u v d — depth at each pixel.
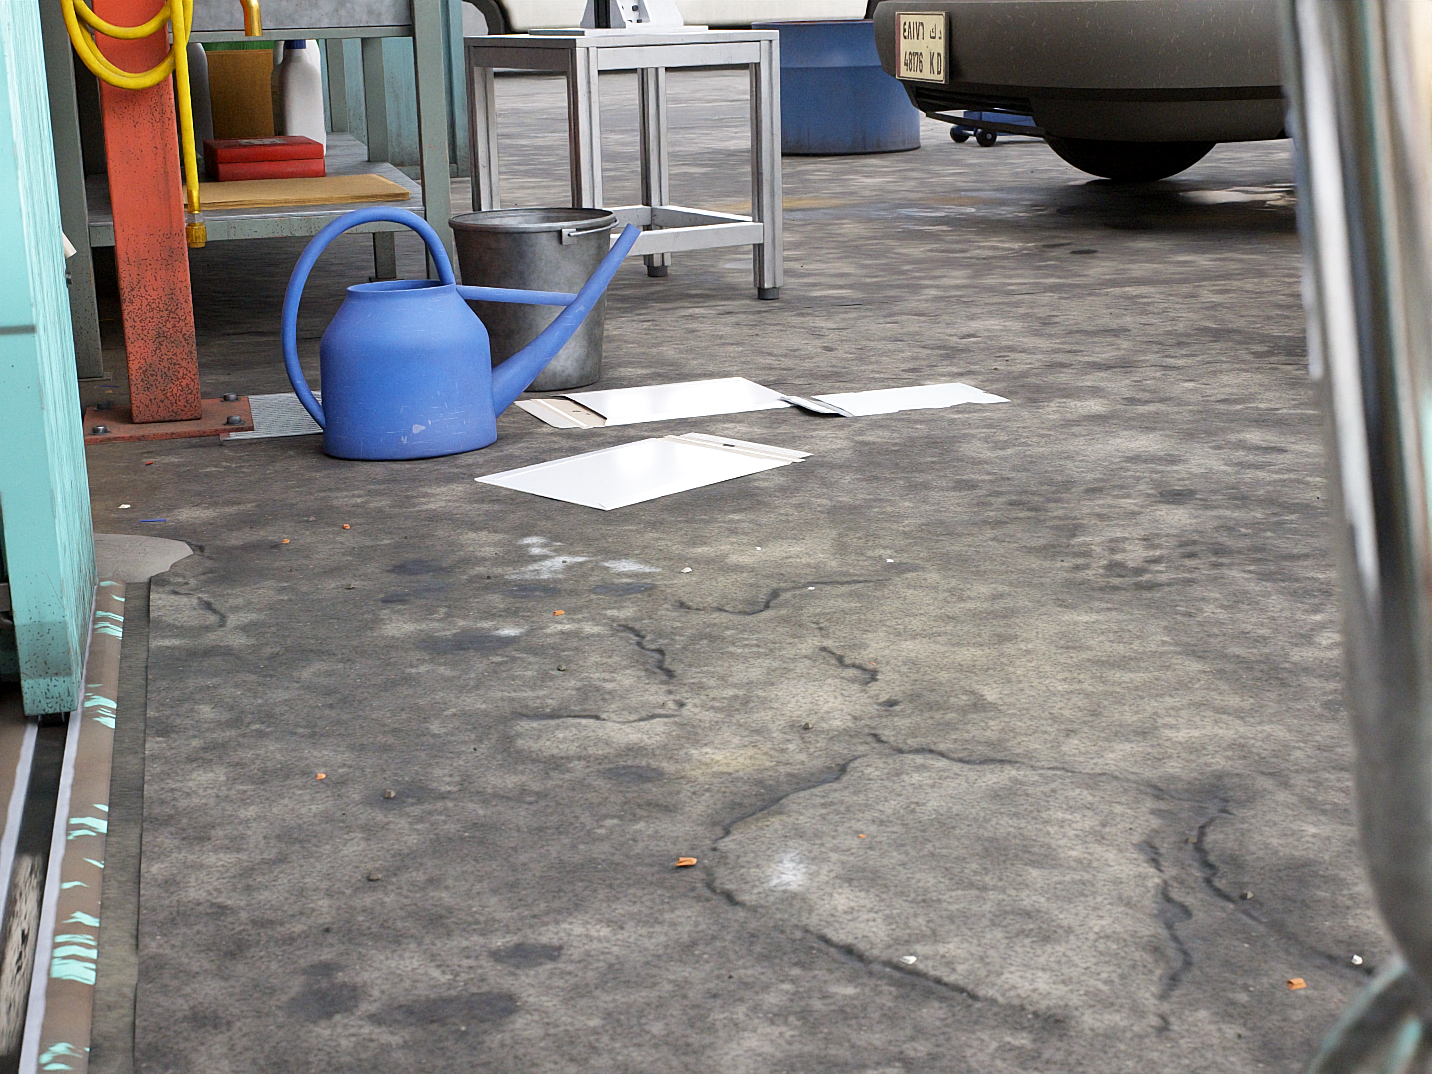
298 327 3.602
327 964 1.221
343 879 1.340
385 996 1.184
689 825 1.418
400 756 1.557
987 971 1.187
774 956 1.224
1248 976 1.178
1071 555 2.049
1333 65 0.291
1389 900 0.332
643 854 1.372
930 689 1.662
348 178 3.577
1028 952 1.208
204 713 1.662
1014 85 4.497
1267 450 2.491
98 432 2.697
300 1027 1.149
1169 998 1.156
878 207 5.300
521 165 6.877
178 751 1.580
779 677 1.708
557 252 2.890
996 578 1.971
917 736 1.563
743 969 1.209
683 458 2.487
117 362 3.293
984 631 1.803
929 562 2.032
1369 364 0.303
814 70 6.870
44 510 1.580
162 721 1.644
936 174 6.177
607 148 7.540
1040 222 4.869
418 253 4.581
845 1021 1.143
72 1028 1.145
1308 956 1.203
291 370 2.534
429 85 3.144
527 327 2.921
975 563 2.021
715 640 1.809
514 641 1.822
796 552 2.088
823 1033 1.130
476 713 1.643
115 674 1.758
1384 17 0.287
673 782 1.495
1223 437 2.556
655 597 1.938
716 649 1.786
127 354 2.730
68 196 3.058
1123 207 5.158
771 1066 1.096
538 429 2.711
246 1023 1.154
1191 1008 1.145
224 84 4.656
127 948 1.254
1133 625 1.808
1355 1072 0.363
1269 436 2.557
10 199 1.520
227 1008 1.171
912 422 2.690
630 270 4.227
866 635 1.809
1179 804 1.426
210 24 3.087
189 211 2.623
